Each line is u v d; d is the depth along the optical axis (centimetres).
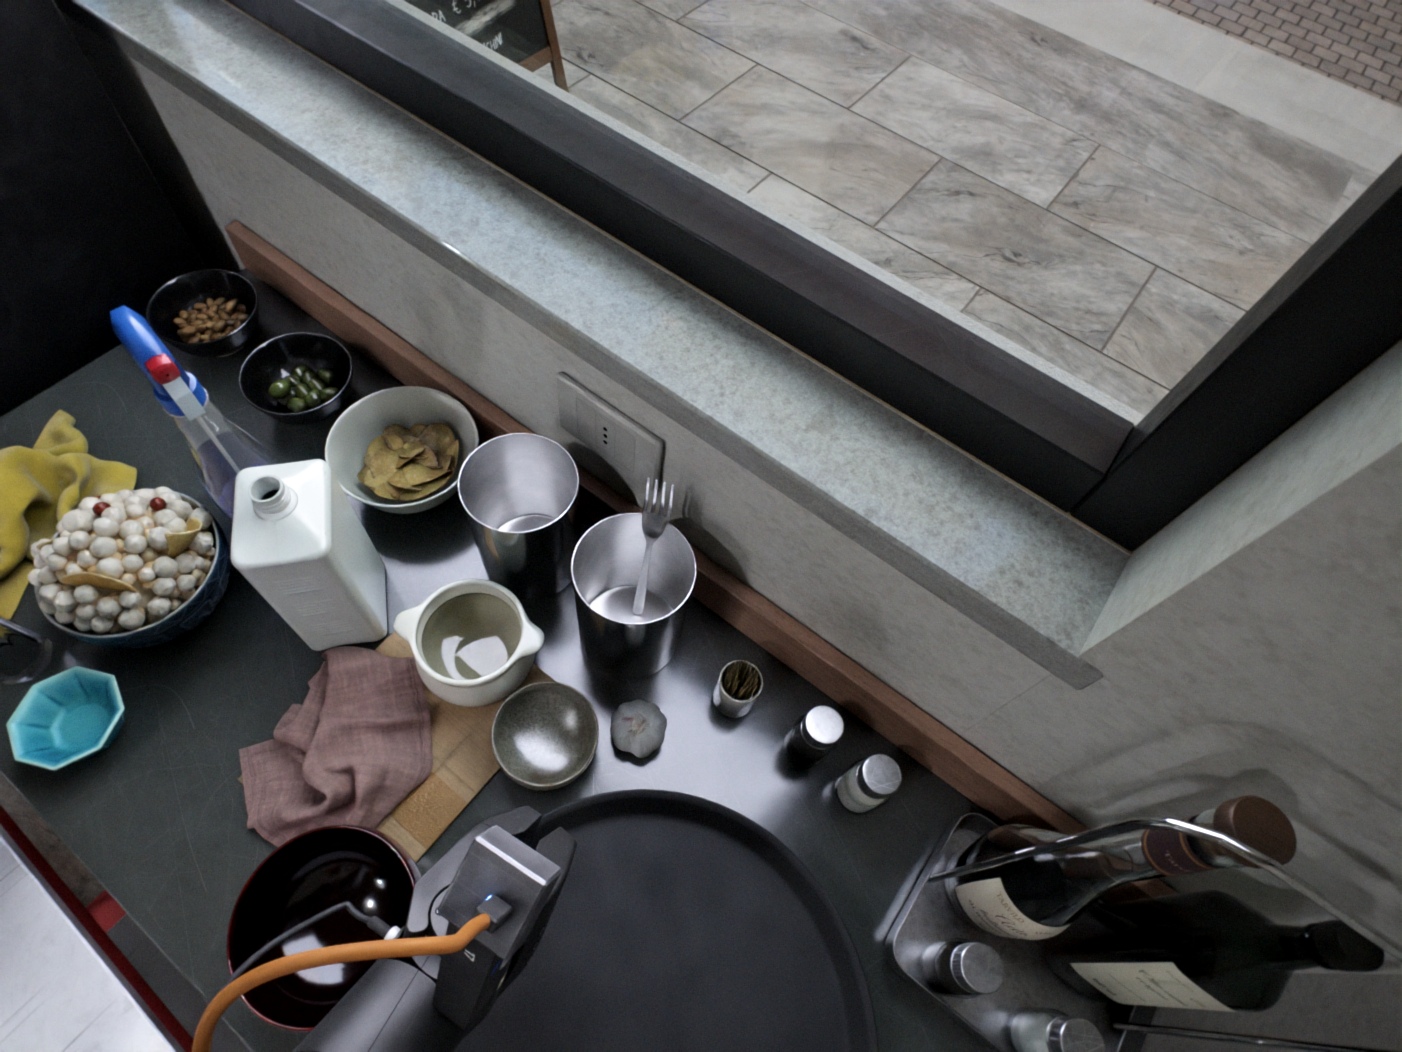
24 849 67.3
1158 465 48.2
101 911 118.9
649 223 62.0
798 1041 58.5
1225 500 43.7
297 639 72.3
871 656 67.2
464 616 72.7
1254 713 43.9
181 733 67.3
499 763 63.3
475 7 227.3
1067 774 60.5
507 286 62.4
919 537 53.5
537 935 48.8
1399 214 32.8
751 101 274.8
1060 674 51.8
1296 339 38.5
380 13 71.0
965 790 69.0
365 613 67.3
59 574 62.8
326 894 60.3
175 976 107.1
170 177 95.1
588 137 64.5
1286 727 43.1
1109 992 58.3
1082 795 61.2
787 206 248.0
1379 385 34.9
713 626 76.3
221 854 63.0
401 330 82.7
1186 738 48.9
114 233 86.6
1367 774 41.8
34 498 74.2
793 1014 59.3
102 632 64.8
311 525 57.8
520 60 247.2
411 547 77.9
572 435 74.2
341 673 67.4
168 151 89.6
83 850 62.3
